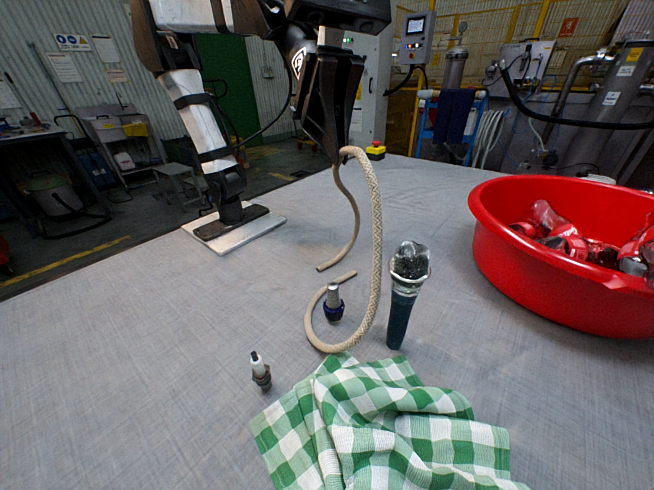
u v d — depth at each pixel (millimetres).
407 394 257
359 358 344
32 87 2738
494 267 421
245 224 646
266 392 309
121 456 257
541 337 364
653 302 283
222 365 340
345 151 312
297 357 348
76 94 3021
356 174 989
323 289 443
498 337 366
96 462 253
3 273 1876
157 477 243
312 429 257
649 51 1516
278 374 328
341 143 339
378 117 3004
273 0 294
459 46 2085
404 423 262
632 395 293
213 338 376
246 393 309
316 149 4707
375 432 224
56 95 2900
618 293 293
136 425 281
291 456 252
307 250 563
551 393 299
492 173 967
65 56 2840
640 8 1666
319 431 253
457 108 1895
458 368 329
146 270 516
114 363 345
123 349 363
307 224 662
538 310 377
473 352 347
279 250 565
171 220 2539
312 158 4353
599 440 258
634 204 467
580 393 298
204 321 403
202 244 593
